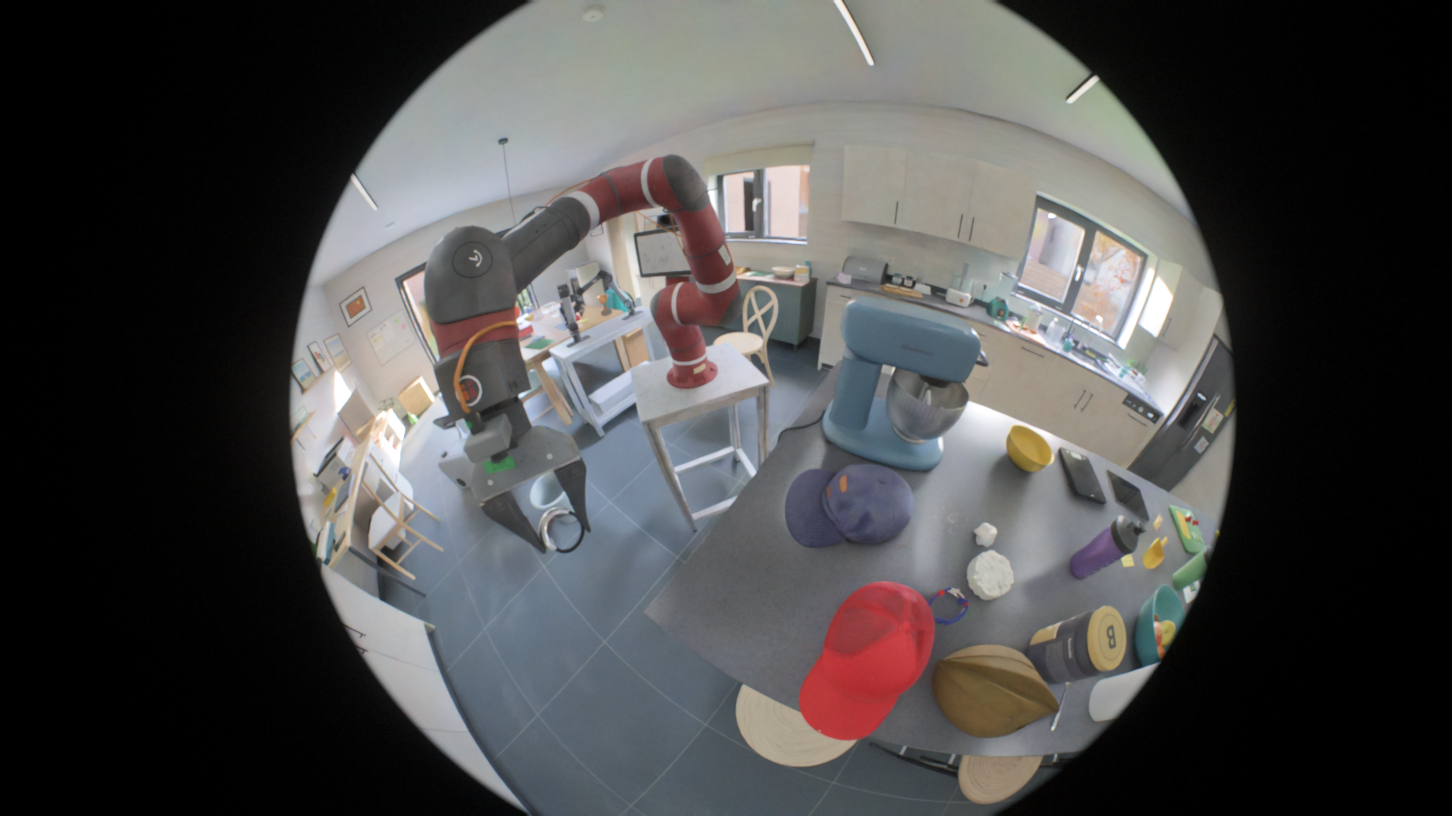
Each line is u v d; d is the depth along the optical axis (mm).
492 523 1237
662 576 1172
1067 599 261
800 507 517
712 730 599
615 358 2991
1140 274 738
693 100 1399
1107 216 709
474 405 130
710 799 317
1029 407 1653
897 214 1665
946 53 431
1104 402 1150
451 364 114
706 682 778
